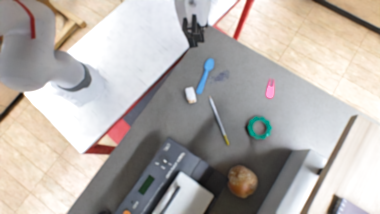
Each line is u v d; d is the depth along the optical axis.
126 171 0.759
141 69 0.903
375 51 1.809
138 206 0.626
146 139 0.784
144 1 0.983
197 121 0.795
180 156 0.657
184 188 0.616
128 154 0.773
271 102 0.805
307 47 1.834
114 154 0.774
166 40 0.932
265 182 0.738
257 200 0.725
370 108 1.695
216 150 0.768
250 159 0.758
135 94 0.877
